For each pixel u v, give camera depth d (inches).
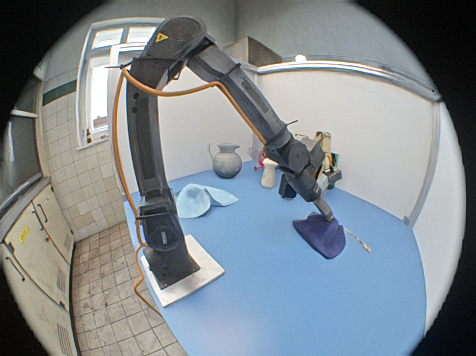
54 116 18.71
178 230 8.10
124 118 18.14
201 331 7.03
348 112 19.63
